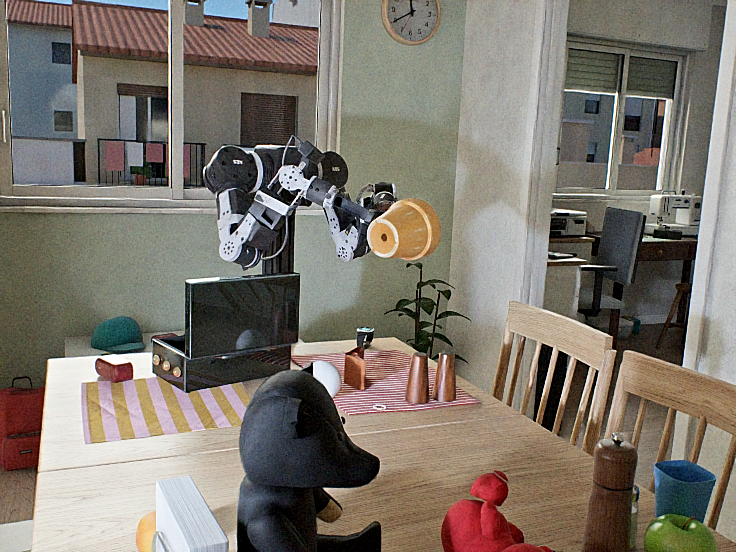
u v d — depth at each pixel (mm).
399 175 3342
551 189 2927
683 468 951
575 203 5208
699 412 1247
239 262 1676
